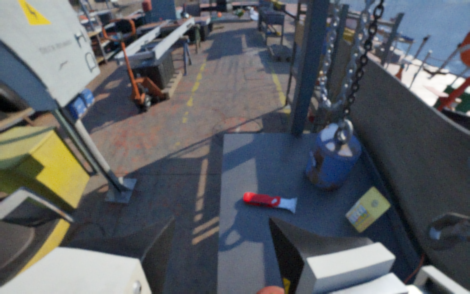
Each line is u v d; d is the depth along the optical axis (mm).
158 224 102
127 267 55
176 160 1850
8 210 888
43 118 2485
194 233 1348
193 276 1123
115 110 2516
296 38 1791
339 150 555
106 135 2128
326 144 573
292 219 587
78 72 802
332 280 57
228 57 3813
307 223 575
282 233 97
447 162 404
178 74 2985
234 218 593
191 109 2458
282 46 4054
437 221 191
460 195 375
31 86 626
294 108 804
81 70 822
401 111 579
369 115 788
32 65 580
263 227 571
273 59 3603
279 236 102
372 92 749
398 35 3143
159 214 1446
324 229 557
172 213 1458
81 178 1539
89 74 891
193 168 1782
